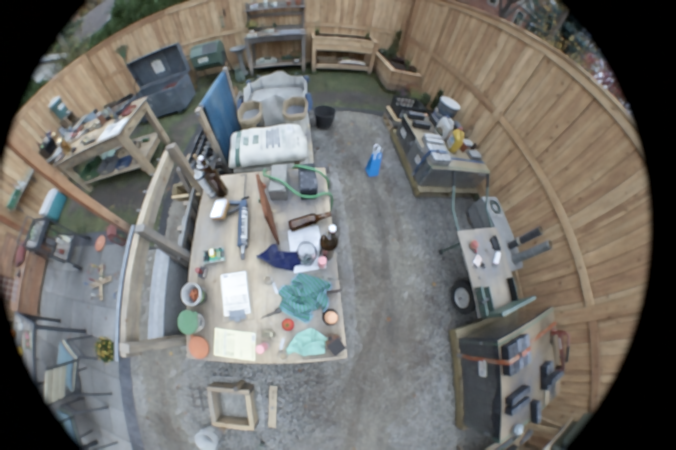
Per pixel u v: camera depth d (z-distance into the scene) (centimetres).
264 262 97.6
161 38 220.9
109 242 166.6
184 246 112.3
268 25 267.3
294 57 302.5
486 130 185.8
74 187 85.1
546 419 62.6
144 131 255.1
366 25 281.9
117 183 204.5
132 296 58.5
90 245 161.1
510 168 163.2
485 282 132.6
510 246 152.1
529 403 68.7
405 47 310.5
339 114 273.0
